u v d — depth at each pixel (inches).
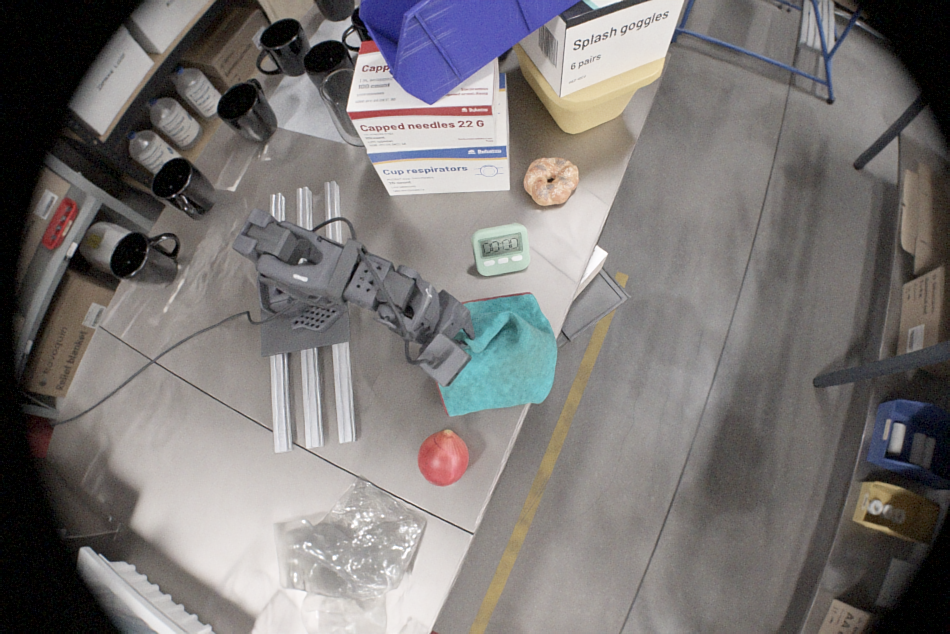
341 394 24.75
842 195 71.07
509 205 27.92
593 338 67.40
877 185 71.22
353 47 30.83
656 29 21.71
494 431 24.33
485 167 25.75
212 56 71.47
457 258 27.20
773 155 73.85
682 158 74.64
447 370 16.90
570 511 61.18
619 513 60.67
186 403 25.90
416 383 25.32
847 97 76.59
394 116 21.56
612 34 20.81
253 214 16.46
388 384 25.41
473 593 59.10
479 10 17.01
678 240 70.70
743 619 55.53
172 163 27.26
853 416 61.53
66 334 56.77
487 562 60.10
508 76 30.68
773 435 61.84
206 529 23.82
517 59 31.07
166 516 24.12
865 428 50.11
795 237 69.58
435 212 28.13
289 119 30.96
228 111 29.00
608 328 67.66
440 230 27.77
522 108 29.84
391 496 23.77
